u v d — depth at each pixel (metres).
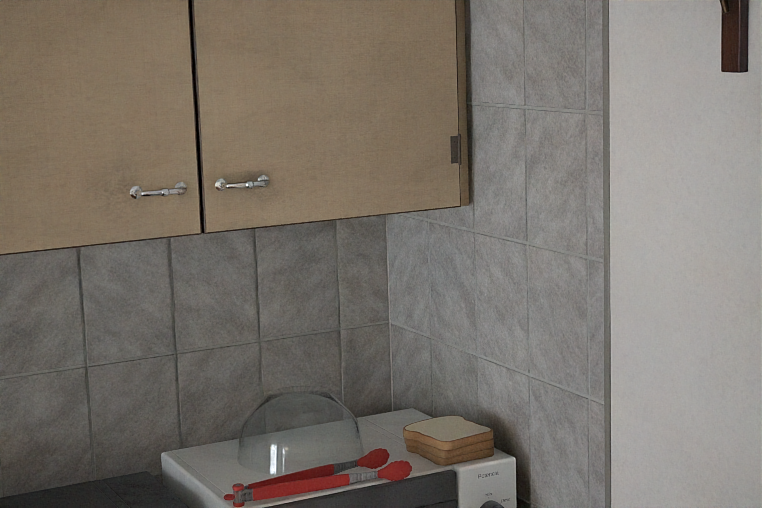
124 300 2.238
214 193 1.951
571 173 1.923
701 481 1.743
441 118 2.104
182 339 2.293
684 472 1.771
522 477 2.124
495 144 2.090
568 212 1.939
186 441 2.321
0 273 2.139
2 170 1.811
